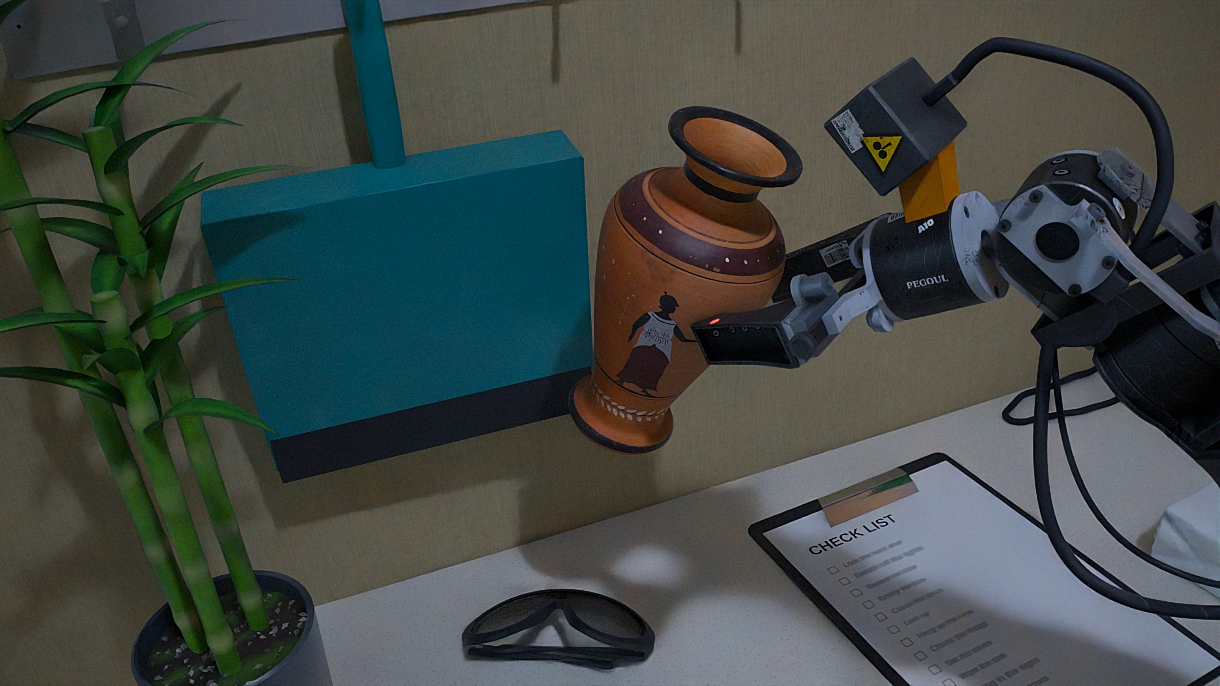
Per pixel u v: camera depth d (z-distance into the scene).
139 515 0.587
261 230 0.585
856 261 0.497
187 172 0.620
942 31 0.790
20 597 0.704
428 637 0.764
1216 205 0.431
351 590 0.815
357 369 0.665
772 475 0.921
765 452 0.924
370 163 0.632
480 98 0.672
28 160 0.581
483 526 0.837
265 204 0.589
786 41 0.740
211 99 0.606
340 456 0.702
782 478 0.916
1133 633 0.709
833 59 0.763
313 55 0.618
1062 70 0.856
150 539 0.597
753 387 0.882
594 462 0.852
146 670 0.634
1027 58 0.835
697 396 0.862
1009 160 0.879
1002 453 0.926
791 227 0.820
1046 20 0.825
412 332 0.664
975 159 0.863
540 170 0.628
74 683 0.753
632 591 0.796
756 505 0.883
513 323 0.688
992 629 0.725
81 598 0.723
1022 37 0.823
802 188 0.806
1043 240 0.437
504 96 0.677
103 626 0.741
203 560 0.586
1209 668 0.674
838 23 0.750
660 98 0.722
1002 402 1.003
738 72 0.737
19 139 0.574
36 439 0.658
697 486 0.910
